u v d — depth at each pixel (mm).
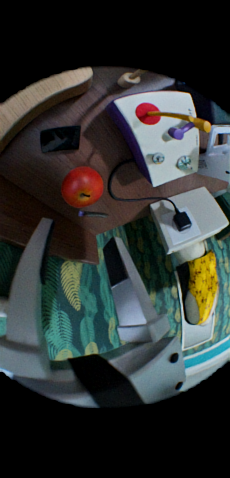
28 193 142
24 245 120
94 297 287
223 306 373
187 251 445
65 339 125
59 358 76
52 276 187
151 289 929
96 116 59
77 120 60
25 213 132
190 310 335
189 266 431
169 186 192
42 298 141
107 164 138
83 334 173
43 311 128
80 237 274
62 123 58
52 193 167
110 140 98
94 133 84
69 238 230
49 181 141
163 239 223
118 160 132
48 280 173
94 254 312
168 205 221
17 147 58
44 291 153
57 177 139
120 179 170
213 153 52
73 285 233
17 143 52
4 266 96
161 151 74
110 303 355
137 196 219
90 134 85
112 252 66
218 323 301
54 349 87
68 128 63
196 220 174
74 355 107
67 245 216
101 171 149
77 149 96
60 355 84
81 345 144
